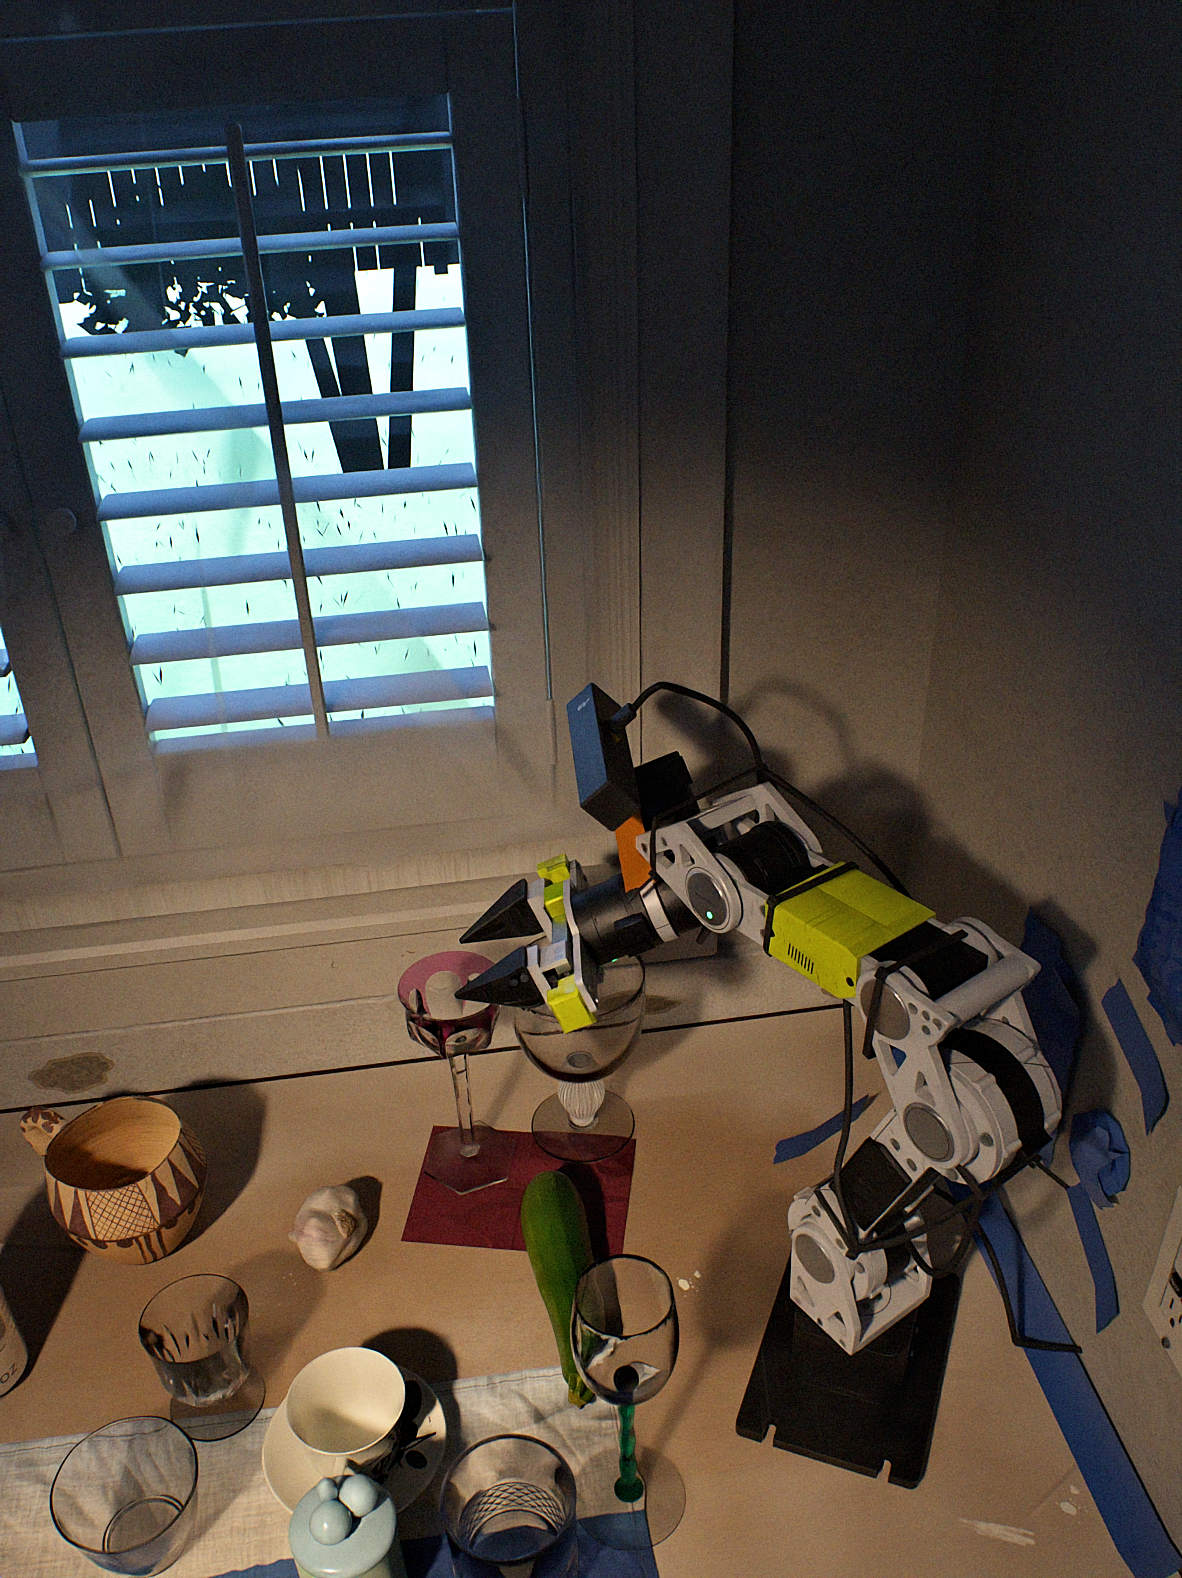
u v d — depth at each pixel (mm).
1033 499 931
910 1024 751
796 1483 923
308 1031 1246
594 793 838
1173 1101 830
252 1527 907
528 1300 1055
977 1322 1024
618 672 1098
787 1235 1099
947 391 1029
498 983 931
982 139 934
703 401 988
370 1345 1025
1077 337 845
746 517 1060
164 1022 1220
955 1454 936
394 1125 1212
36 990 1178
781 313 979
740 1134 1190
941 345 1009
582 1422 965
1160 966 778
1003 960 766
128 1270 1088
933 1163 777
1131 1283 908
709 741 1141
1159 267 745
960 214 960
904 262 972
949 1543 884
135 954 1131
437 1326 1038
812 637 1125
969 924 789
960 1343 1010
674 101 881
